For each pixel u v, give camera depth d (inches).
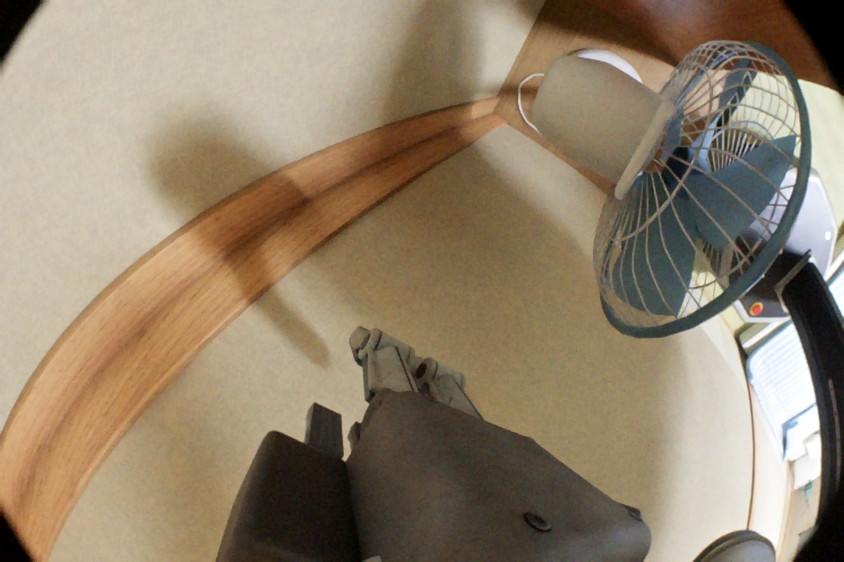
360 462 2.19
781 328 17.11
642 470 10.13
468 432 2.09
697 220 5.10
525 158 26.11
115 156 3.94
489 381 10.97
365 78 10.71
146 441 5.66
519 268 15.48
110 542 2.65
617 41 17.74
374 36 8.95
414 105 16.16
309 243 11.55
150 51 2.98
